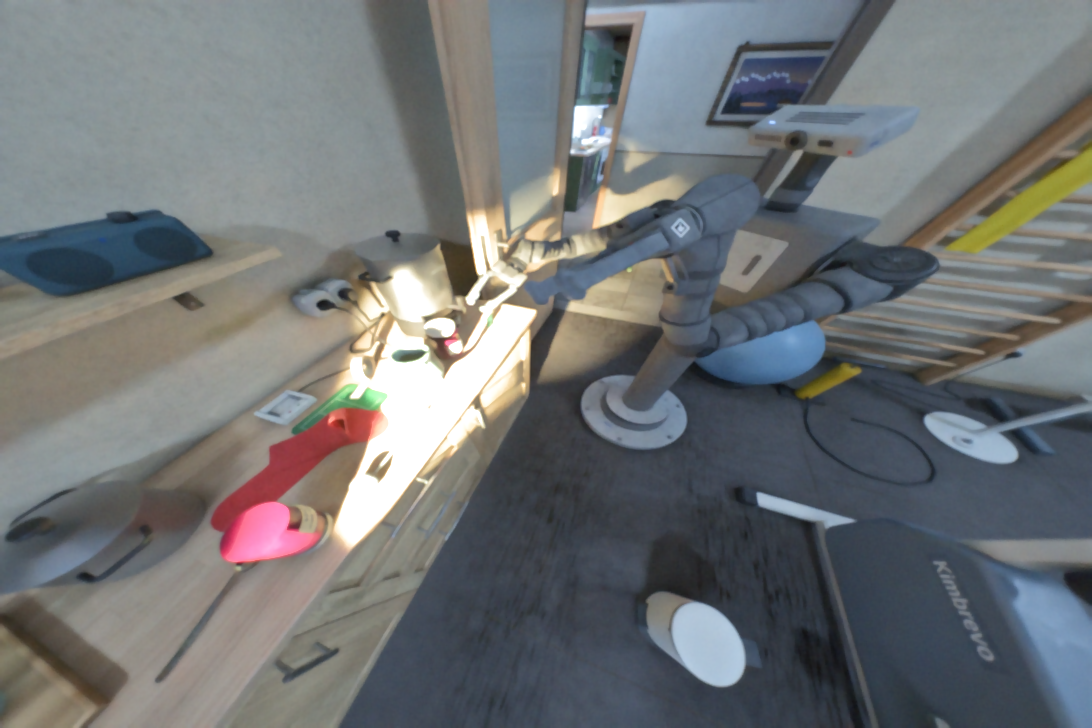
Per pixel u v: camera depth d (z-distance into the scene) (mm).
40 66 342
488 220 939
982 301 1404
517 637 921
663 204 772
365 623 675
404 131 813
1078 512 1206
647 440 1412
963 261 1303
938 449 1424
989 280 1329
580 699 826
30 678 363
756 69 2006
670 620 792
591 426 1491
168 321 515
